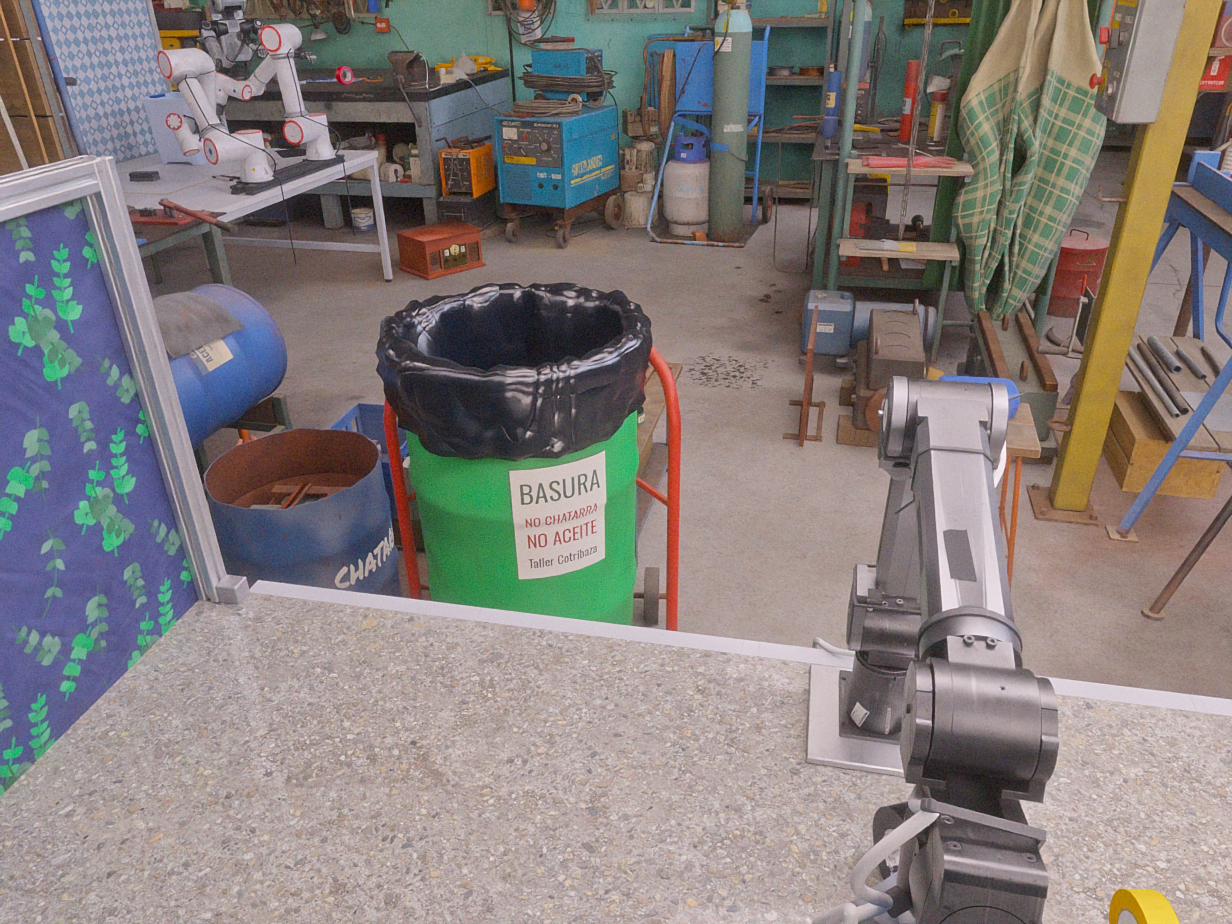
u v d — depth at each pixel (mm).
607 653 1079
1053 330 4437
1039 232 3710
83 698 1007
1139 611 2569
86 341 968
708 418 3736
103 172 932
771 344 4453
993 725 467
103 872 829
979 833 451
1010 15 3448
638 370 1788
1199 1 2300
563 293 2032
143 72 5141
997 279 4005
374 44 7600
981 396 673
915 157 3753
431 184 6319
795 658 1069
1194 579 2696
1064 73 3532
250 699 1024
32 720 940
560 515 1809
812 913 777
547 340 2071
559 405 1679
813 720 963
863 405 3351
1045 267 3844
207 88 4234
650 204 6489
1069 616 2557
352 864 830
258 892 807
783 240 6141
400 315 1900
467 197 6191
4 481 882
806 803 879
